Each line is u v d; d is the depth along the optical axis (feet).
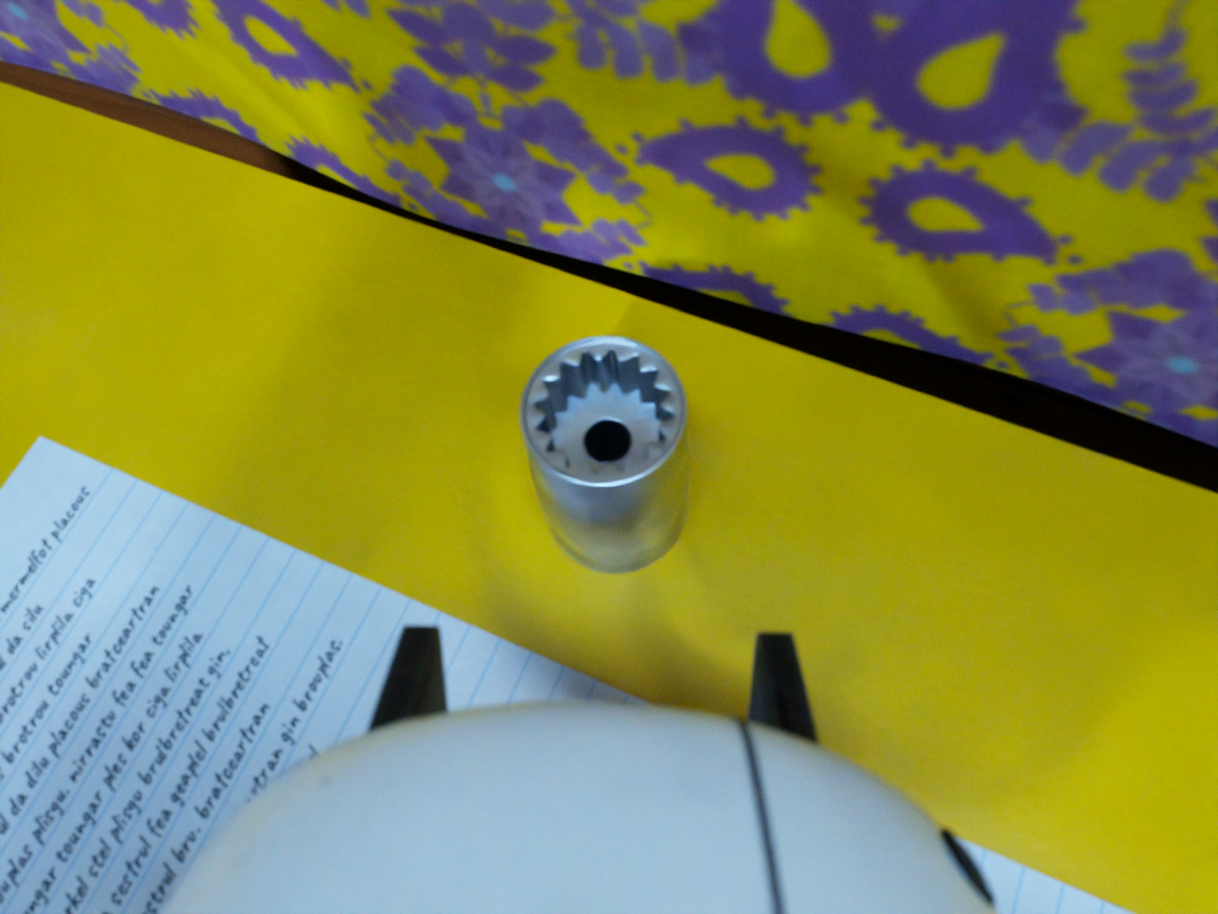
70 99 2.185
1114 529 0.609
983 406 1.762
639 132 0.569
